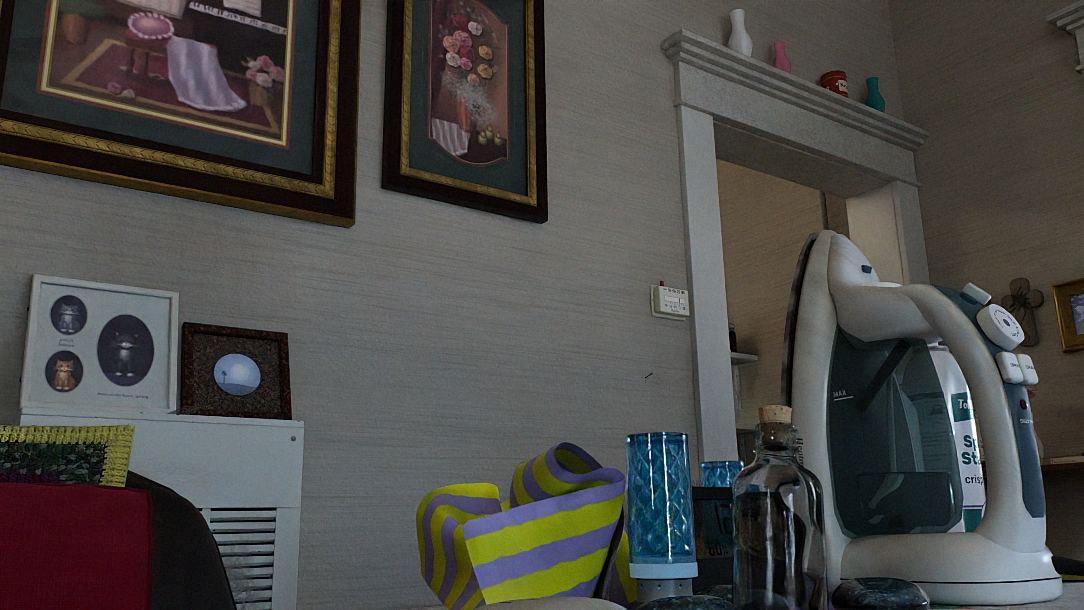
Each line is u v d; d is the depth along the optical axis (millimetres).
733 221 3828
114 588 709
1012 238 2655
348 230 1695
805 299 658
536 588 405
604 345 2012
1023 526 522
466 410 1763
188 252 1509
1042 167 2607
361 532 1582
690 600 349
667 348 2127
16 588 666
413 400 1699
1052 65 2619
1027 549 525
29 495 733
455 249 1830
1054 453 2480
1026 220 2626
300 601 1494
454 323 1790
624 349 2045
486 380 1806
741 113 2458
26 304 1349
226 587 1040
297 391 1569
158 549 1001
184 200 1524
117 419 1271
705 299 2213
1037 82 2650
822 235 688
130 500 779
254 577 1358
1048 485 2483
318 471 1560
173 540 1015
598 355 1995
